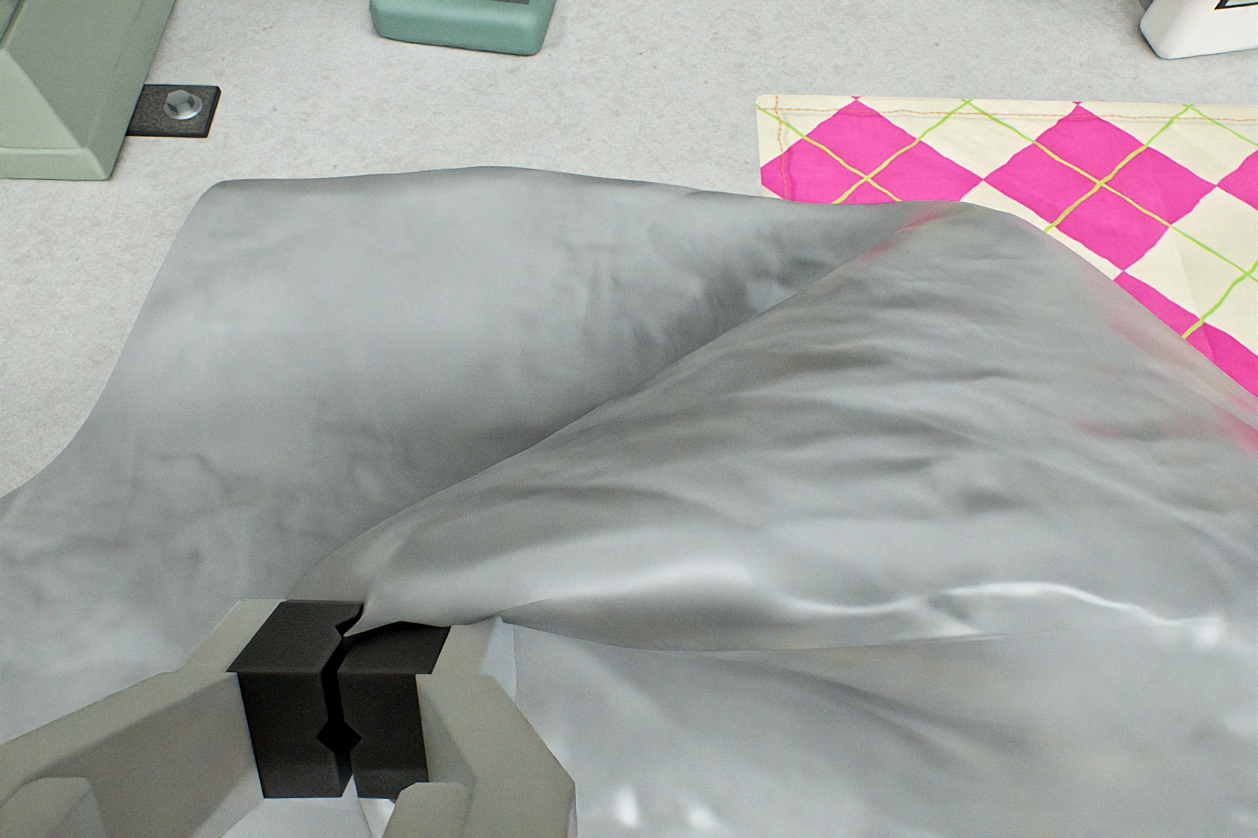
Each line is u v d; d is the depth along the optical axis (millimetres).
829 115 348
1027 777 137
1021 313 174
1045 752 130
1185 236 324
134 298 304
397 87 351
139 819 85
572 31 367
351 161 333
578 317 268
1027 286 187
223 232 279
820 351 148
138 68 337
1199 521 130
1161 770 130
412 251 271
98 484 248
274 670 92
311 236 274
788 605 106
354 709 93
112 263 310
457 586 101
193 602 231
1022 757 133
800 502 113
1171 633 118
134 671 223
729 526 108
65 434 280
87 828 74
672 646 106
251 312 264
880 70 361
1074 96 356
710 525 108
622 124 344
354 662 93
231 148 335
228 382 256
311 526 241
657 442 124
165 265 276
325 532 240
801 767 157
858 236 283
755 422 127
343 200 281
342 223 276
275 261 271
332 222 277
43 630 228
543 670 159
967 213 233
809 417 128
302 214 279
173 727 86
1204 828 136
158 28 351
